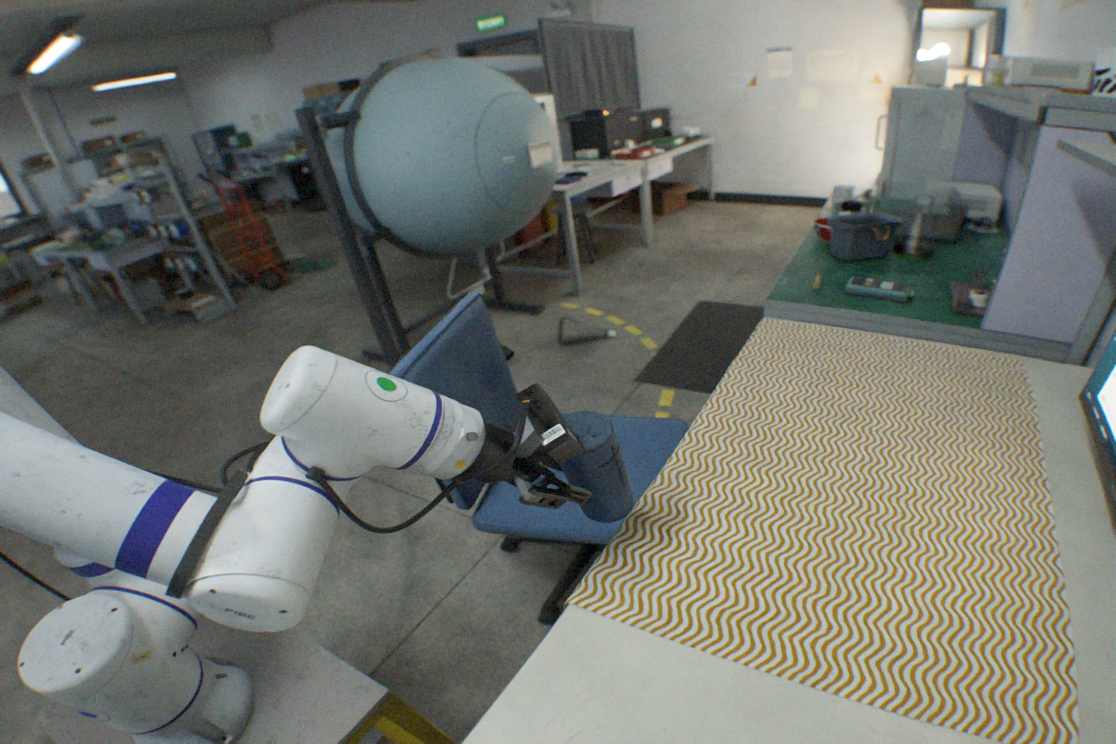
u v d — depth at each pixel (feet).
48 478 1.107
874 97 12.489
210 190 29.221
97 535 1.138
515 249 12.362
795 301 4.255
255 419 7.972
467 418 1.746
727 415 3.064
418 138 5.827
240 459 7.070
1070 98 2.363
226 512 1.353
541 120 6.584
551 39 11.223
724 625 1.908
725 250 12.373
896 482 2.422
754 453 2.752
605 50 13.247
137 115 24.139
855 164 13.961
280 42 20.541
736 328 8.788
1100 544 1.874
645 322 9.366
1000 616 1.708
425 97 5.755
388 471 6.530
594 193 11.110
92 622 1.718
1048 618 1.649
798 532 2.254
